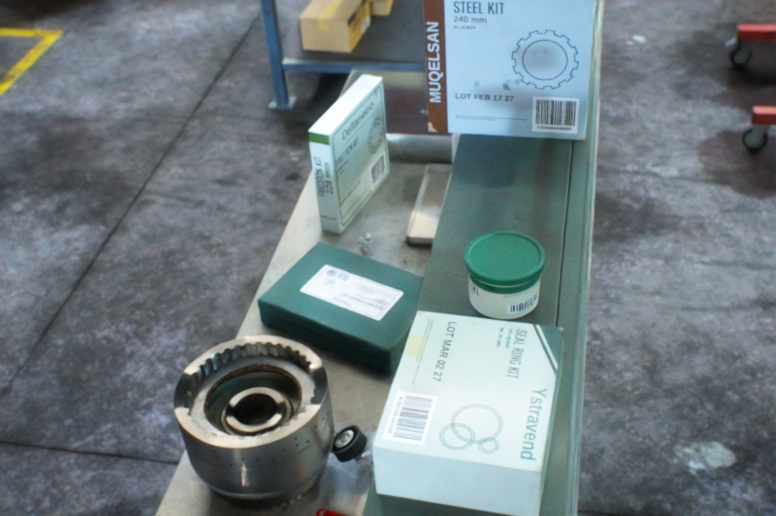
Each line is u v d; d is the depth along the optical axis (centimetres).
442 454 96.7
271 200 379.4
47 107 449.8
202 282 342.7
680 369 295.4
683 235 346.1
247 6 523.6
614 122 408.1
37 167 409.4
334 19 417.9
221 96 447.4
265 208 375.5
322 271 190.6
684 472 265.4
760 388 287.4
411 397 103.0
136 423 292.3
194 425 145.4
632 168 380.8
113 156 412.4
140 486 273.6
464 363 106.4
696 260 334.9
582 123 151.8
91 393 303.4
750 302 316.7
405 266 200.0
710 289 322.8
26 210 384.8
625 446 273.7
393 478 100.4
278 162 400.5
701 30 468.2
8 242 368.8
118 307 334.9
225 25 506.7
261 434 143.2
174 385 303.8
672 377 293.1
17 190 396.6
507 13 143.0
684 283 326.0
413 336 110.3
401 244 205.9
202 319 327.3
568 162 149.2
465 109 154.6
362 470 159.5
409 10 455.2
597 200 365.8
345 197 208.1
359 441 156.2
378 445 98.1
